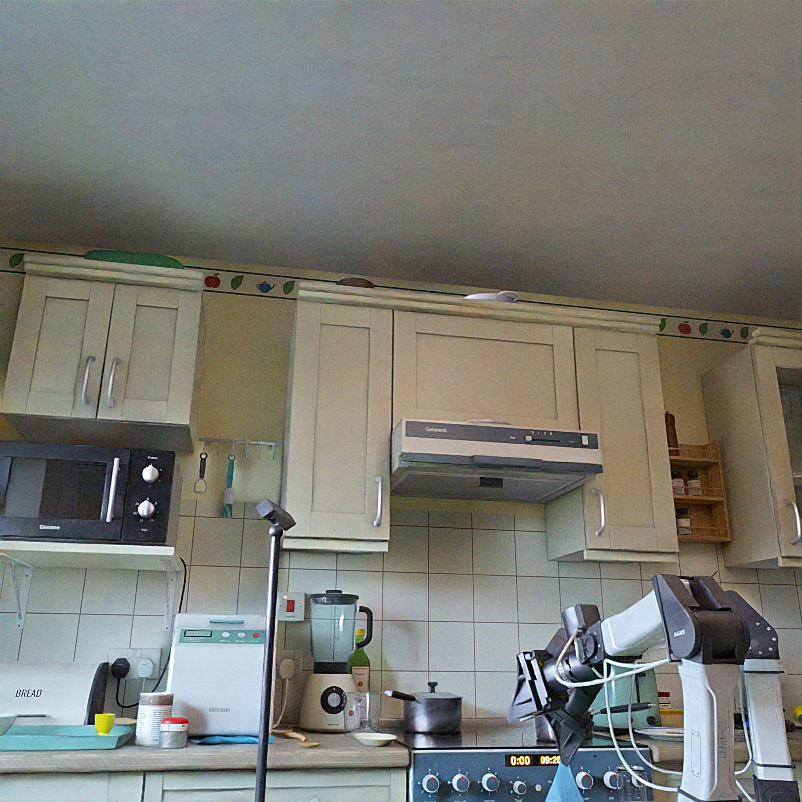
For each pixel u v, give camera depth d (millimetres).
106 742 1651
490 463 2129
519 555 2574
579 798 1451
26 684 1960
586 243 2564
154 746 1728
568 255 2641
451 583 2499
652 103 1916
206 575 2356
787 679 2627
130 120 1999
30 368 2128
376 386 2316
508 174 2204
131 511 2004
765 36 1707
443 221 2444
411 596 2460
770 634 1361
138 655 2212
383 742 1765
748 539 2590
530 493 2496
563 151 2101
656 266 2708
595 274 2769
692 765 1026
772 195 2288
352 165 2171
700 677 1020
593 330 2531
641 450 2436
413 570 2488
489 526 2585
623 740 1974
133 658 2212
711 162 2140
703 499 2682
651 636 1162
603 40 1723
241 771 1695
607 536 2314
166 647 2271
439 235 2526
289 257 2676
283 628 2353
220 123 2006
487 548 2560
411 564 2493
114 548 1959
